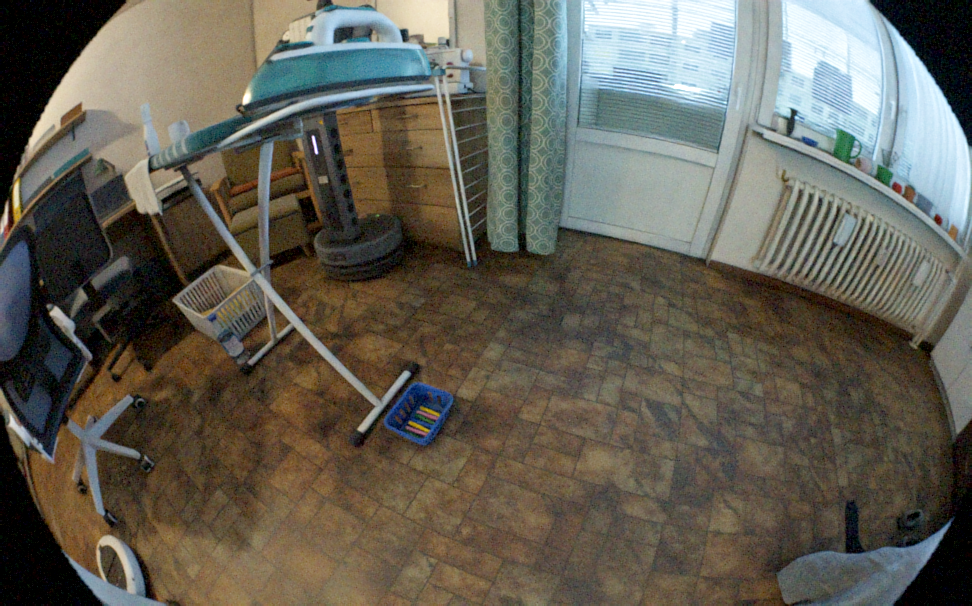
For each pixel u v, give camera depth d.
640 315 1.289
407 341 1.188
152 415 0.818
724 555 0.541
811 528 0.513
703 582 0.495
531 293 1.408
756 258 1.429
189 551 0.469
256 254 1.491
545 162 1.234
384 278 1.518
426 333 1.221
